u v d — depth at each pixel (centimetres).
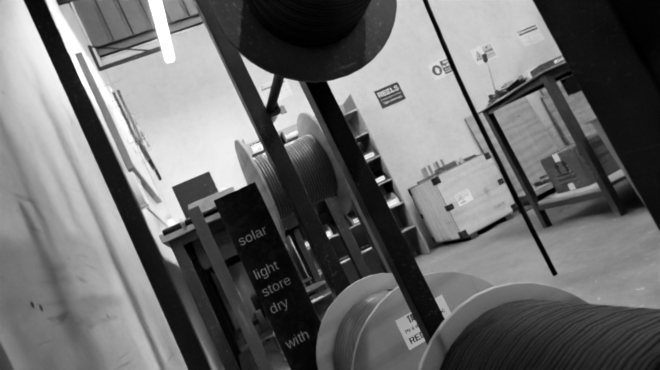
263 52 65.3
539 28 582.7
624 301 166.0
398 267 67.0
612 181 282.2
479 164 446.9
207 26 117.5
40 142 89.4
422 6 557.3
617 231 249.5
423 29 552.0
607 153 311.2
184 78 488.2
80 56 233.4
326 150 168.1
